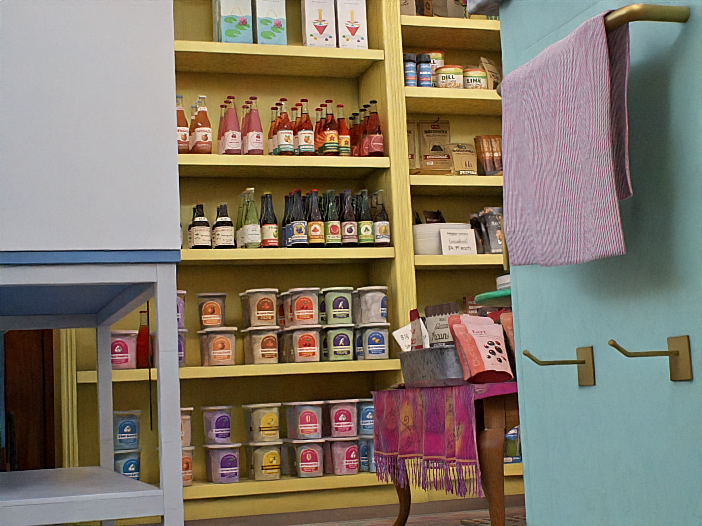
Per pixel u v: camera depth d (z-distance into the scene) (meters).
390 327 4.660
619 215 0.852
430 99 4.846
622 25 0.869
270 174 4.770
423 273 4.999
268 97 4.889
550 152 0.922
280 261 4.715
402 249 4.604
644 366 0.908
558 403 1.040
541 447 1.081
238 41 4.537
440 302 5.006
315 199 4.895
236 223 4.780
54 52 2.504
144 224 2.515
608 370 0.959
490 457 2.842
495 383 2.858
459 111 5.076
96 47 2.532
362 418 4.611
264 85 4.890
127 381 4.570
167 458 2.483
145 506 2.458
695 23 0.840
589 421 0.989
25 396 4.466
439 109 5.023
